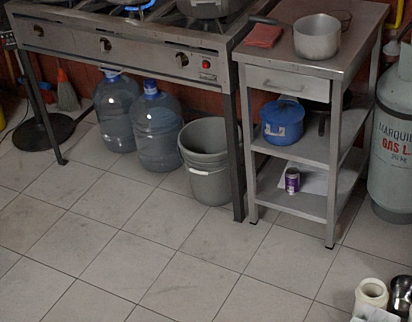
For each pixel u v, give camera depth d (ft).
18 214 9.624
